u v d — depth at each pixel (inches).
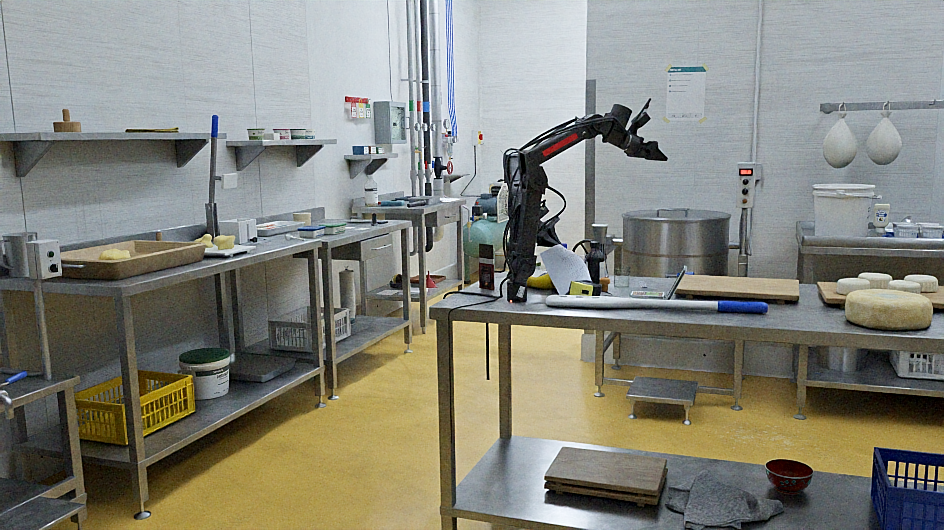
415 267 267.52
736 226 174.56
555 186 315.79
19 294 123.90
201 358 139.47
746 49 168.03
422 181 260.38
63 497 107.43
